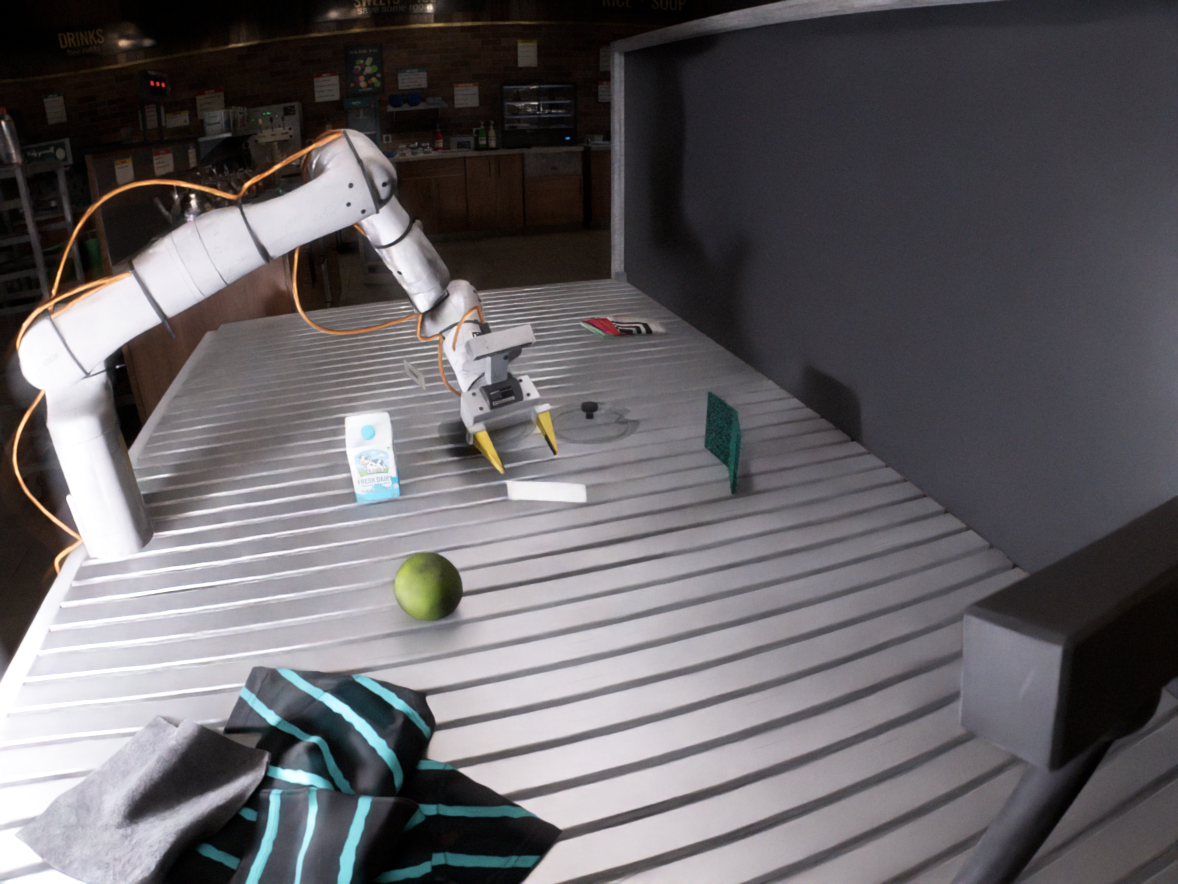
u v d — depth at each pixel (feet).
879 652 2.113
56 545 6.698
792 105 3.467
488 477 3.181
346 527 2.805
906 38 2.527
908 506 2.901
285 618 2.279
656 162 5.373
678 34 4.361
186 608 2.293
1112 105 1.710
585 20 22.099
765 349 4.240
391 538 2.764
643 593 2.429
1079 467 2.131
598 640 2.215
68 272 7.807
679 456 3.348
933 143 2.555
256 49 19.256
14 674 1.899
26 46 16.527
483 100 22.469
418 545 2.695
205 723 1.827
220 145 12.076
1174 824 1.386
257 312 7.377
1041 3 1.844
